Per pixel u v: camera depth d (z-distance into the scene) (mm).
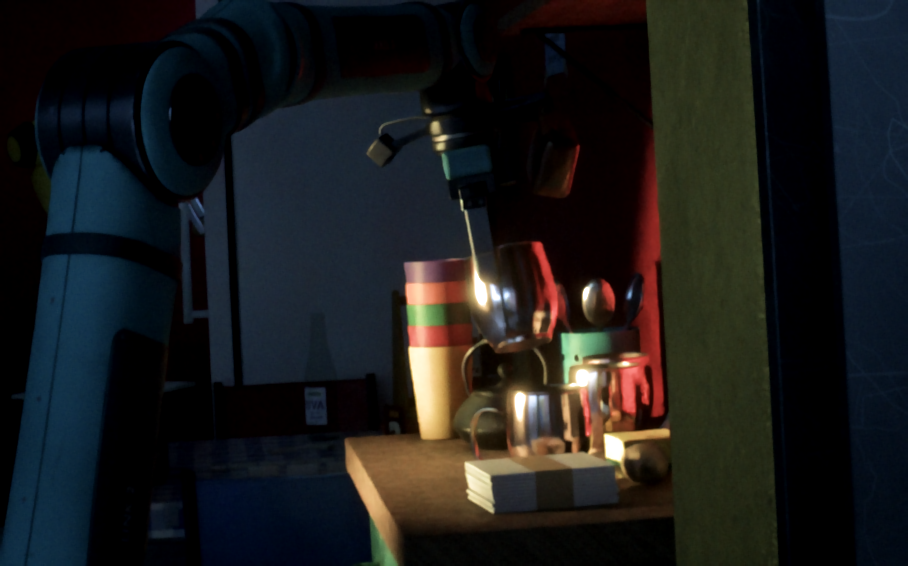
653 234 2597
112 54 1449
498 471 1813
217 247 3952
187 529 2493
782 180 607
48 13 7029
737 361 648
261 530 2495
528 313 1910
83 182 1408
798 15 613
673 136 730
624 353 2398
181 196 1450
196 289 6961
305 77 1640
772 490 613
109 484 1340
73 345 1364
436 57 1874
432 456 2234
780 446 600
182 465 3201
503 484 1790
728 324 659
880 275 538
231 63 1542
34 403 1361
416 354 2403
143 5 7056
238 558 2501
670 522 1712
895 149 542
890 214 540
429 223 4018
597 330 2417
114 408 1357
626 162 2753
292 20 1636
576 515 1752
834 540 596
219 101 1487
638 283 2501
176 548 6745
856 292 536
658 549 1708
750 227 628
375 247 3997
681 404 730
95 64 1445
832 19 544
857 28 544
